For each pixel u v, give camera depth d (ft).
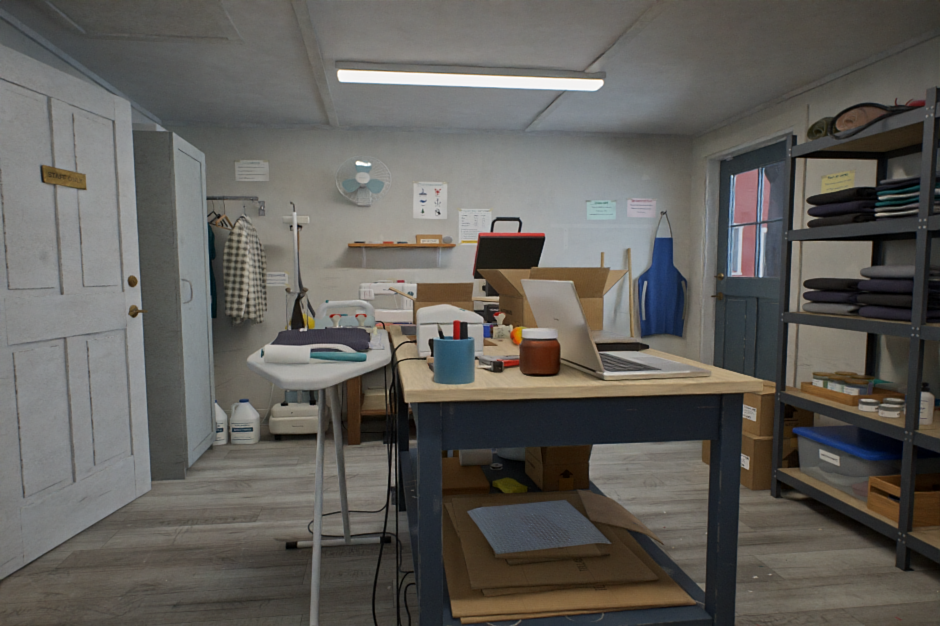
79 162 7.836
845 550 7.358
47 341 7.337
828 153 8.704
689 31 8.092
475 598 4.579
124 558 7.202
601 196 14.125
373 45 8.562
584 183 14.047
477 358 5.134
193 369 10.372
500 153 13.742
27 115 6.997
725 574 4.343
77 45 8.532
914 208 7.062
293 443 12.018
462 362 4.001
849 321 7.586
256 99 11.221
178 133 12.857
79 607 6.150
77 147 7.799
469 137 13.623
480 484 6.893
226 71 9.653
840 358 9.825
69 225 7.639
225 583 6.617
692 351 14.332
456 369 3.994
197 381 10.588
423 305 7.405
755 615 5.975
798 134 10.618
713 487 4.354
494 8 7.369
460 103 11.525
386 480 9.871
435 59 9.133
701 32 8.127
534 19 7.693
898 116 6.825
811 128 8.374
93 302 8.078
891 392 8.200
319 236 13.413
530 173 13.869
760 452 9.319
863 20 7.751
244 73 9.752
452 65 9.401
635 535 5.767
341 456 6.304
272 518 8.360
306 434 12.682
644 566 5.015
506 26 7.911
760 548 7.417
